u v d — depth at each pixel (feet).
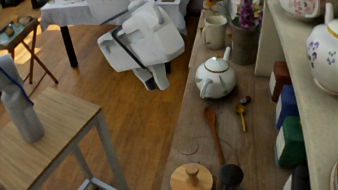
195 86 3.175
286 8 2.021
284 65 2.728
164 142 6.297
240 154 2.379
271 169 2.211
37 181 2.466
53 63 9.396
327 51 1.147
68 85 8.269
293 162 2.140
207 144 2.505
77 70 8.886
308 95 1.332
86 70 8.838
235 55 3.571
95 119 3.181
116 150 6.189
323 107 1.250
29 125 2.670
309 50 1.269
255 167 2.250
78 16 7.361
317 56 1.203
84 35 10.906
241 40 3.336
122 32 1.237
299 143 1.965
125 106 7.343
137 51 1.246
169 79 8.136
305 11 1.900
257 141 2.475
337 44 1.119
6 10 15.738
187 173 1.998
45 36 11.319
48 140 2.826
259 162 2.286
